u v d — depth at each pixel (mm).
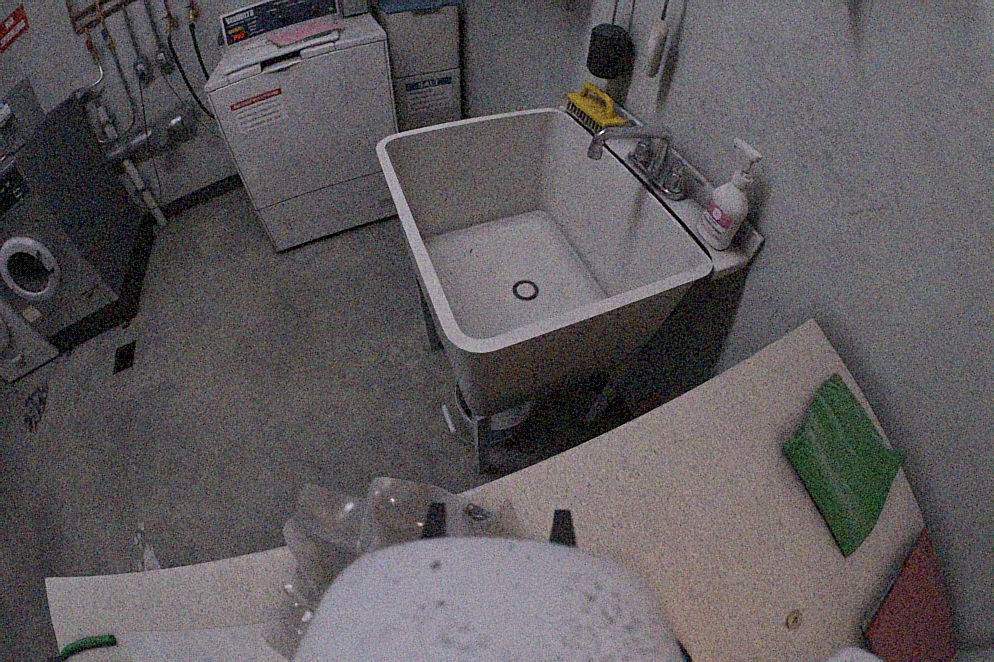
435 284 562
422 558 63
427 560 62
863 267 411
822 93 371
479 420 795
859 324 440
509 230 1078
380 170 1612
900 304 360
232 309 1557
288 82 1123
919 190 285
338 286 1639
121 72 1086
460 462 1254
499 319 915
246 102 1102
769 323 630
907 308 350
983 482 214
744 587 305
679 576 320
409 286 1647
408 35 1368
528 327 527
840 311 471
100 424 1183
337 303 1589
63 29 690
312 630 51
